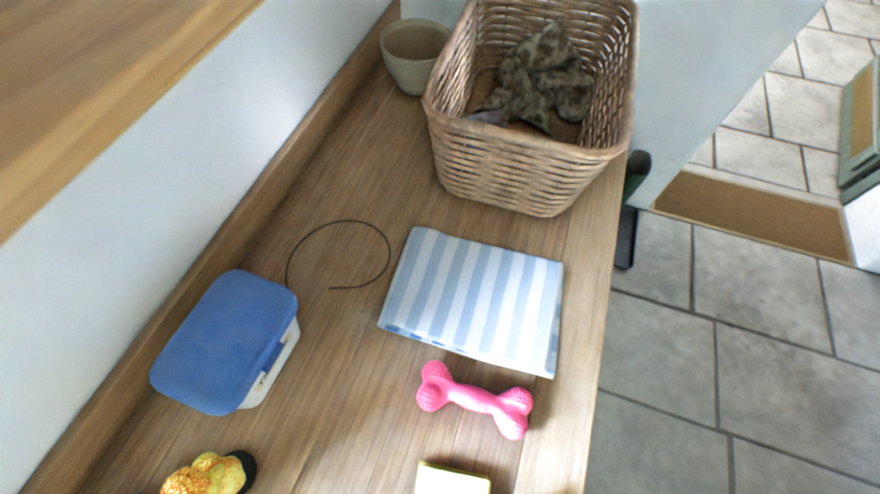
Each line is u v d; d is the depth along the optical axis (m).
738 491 1.270
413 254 0.642
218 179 0.576
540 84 0.835
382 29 0.908
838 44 2.566
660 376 1.453
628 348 1.504
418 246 0.650
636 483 1.277
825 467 1.315
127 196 0.446
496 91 0.808
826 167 2.005
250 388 0.457
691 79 1.296
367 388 0.554
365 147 0.793
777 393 1.429
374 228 0.693
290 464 0.505
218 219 0.602
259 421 0.530
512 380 0.563
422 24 0.856
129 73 0.190
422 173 0.760
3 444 0.399
